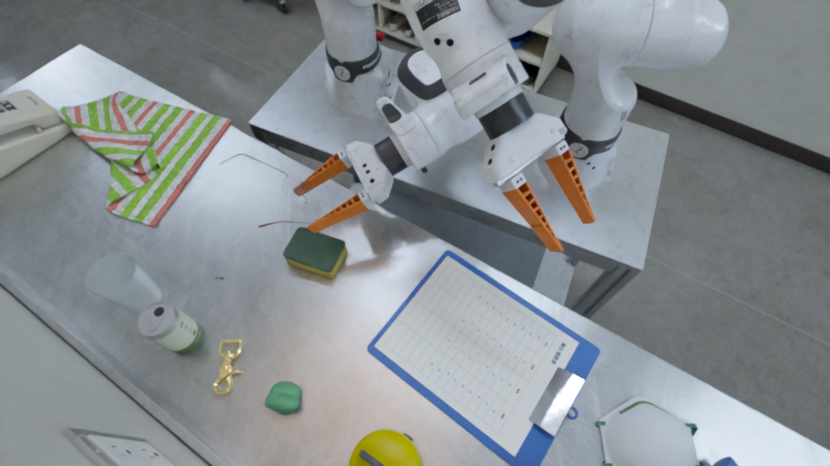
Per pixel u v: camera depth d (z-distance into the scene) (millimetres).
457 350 673
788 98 1821
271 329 691
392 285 733
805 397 1448
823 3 1530
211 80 2233
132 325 691
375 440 486
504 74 414
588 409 633
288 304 713
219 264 750
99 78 994
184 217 799
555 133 514
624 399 641
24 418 329
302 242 738
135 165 844
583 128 781
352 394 641
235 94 2181
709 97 2000
